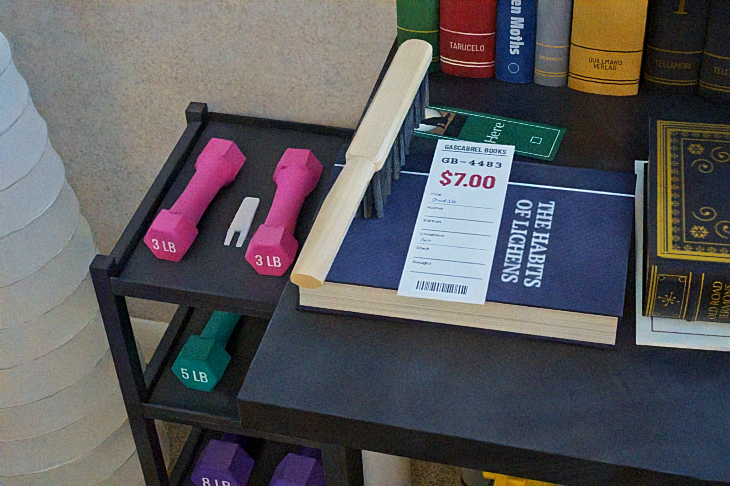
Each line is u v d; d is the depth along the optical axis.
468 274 0.940
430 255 0.957
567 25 1.133
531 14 1.135
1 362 1.420
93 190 1.736
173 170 1.464
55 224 1.397
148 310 1.875
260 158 1.492
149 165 1.677
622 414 0.879
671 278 0.909
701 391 0.892
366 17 1.435
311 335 0.951
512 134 1.124
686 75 1.142
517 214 0.989
